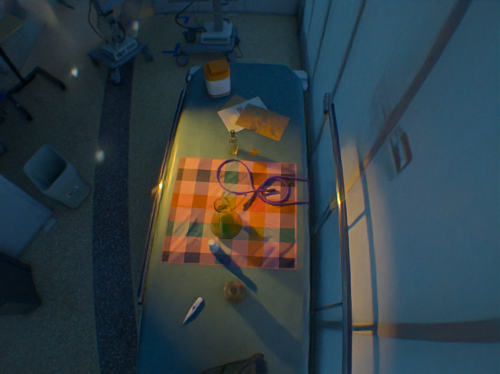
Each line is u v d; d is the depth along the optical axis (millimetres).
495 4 332
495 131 373
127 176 2062
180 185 1211
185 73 2582
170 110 2362
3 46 3062
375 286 818
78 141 2219
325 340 1282
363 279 924
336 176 968
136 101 2419
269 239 1105
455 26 451
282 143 1316
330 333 1217
